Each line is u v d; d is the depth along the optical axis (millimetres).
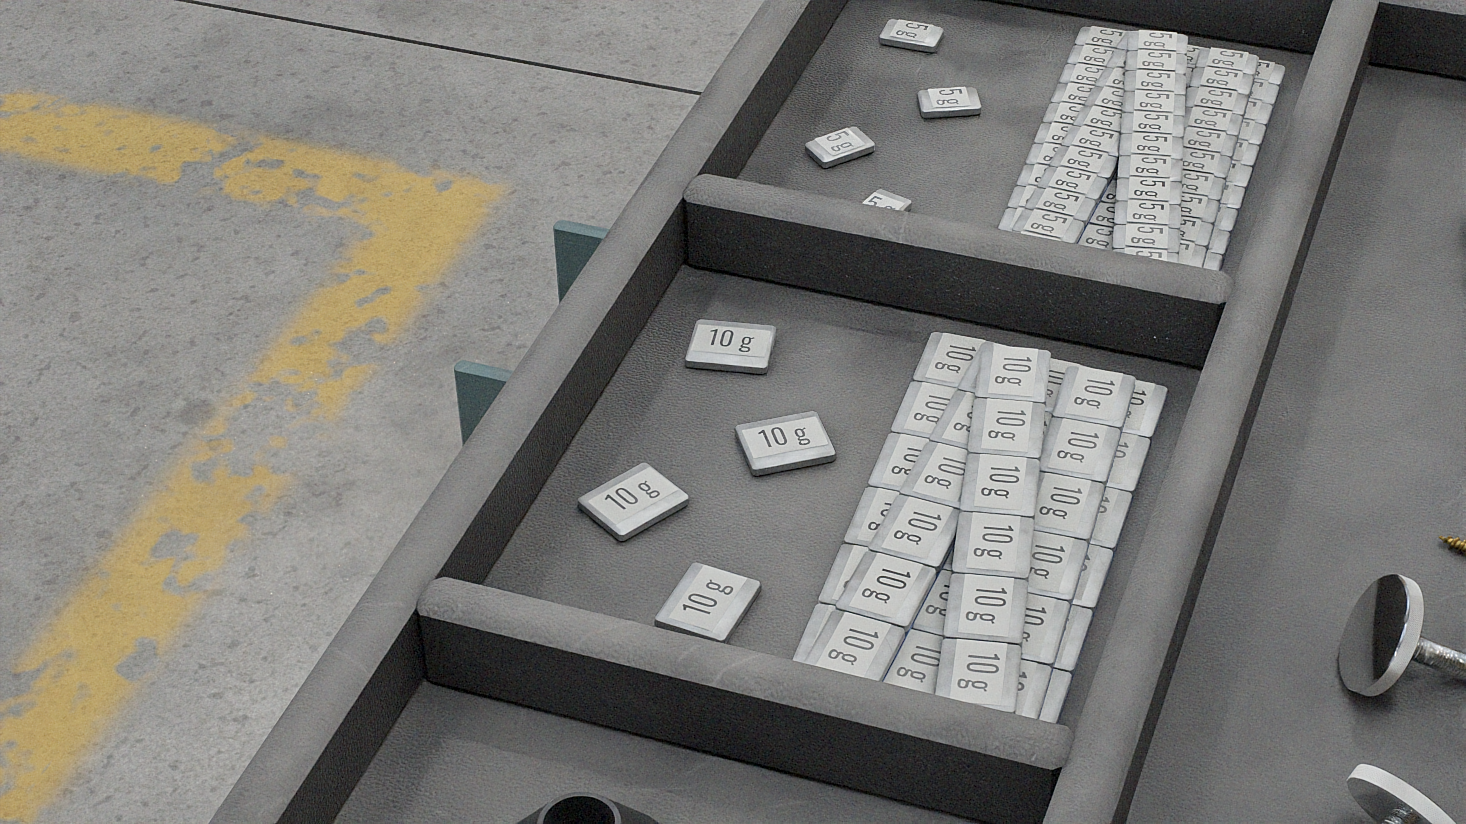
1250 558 664
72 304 2142
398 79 2400
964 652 620
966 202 787
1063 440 687
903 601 640
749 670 598
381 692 610
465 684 628
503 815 601
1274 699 625
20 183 2279
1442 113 821
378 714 611
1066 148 793
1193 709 623
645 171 2278
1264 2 841
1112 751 576
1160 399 706
